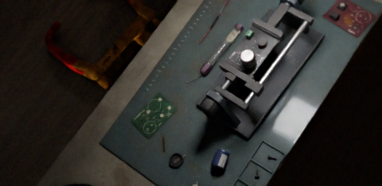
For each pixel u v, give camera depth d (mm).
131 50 1735
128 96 824
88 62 1717
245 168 709
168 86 805
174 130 768
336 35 754
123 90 832
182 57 821
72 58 1752
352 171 261
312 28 760
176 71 813
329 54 744
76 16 1935
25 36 1972
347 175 261
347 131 271
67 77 1821
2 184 1707
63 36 1912
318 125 277
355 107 275
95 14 1910
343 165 264
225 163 706
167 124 776
